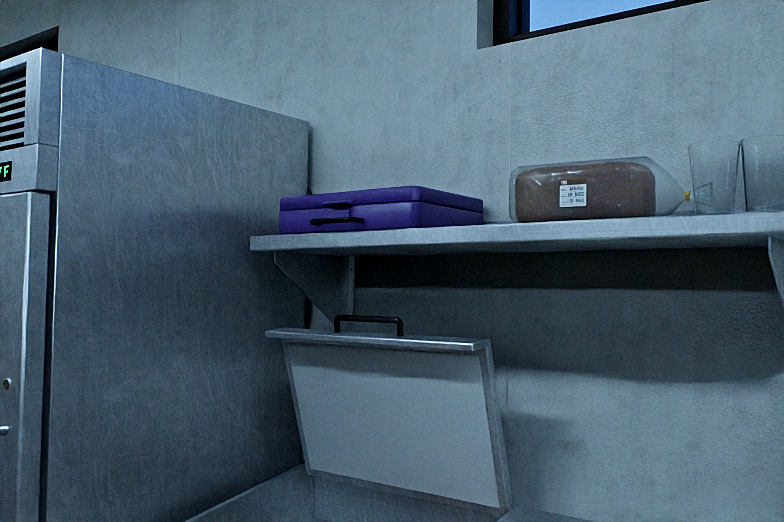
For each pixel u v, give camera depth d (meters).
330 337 1.697
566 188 1.389
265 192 1.947
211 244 1.805
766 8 1.408
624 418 1.536
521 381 1.680
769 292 1.384
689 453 1.456
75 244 1.528
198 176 1.777
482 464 1.588
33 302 1.460
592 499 1.569
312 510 1.956
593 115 1.605
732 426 1.412
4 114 1.594
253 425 1.904
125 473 1.612
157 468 1.676
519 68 1.717
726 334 1.425
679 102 1.497
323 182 2.068
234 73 2.312
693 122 1.479
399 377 1.667
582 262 1.605
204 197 1.790
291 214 1.724
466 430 1.592
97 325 1.565
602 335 1.572
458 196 1.640
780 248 1.195
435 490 1.685
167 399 1.700
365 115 1.988
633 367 1.529
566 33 1.651
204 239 1.789
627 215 1.341
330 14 2.080
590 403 1.581
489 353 1.523
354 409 1.774
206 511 1.696
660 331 1.500
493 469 1.574
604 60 1.595
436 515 1.733
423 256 1.855
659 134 1.518
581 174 1.381
